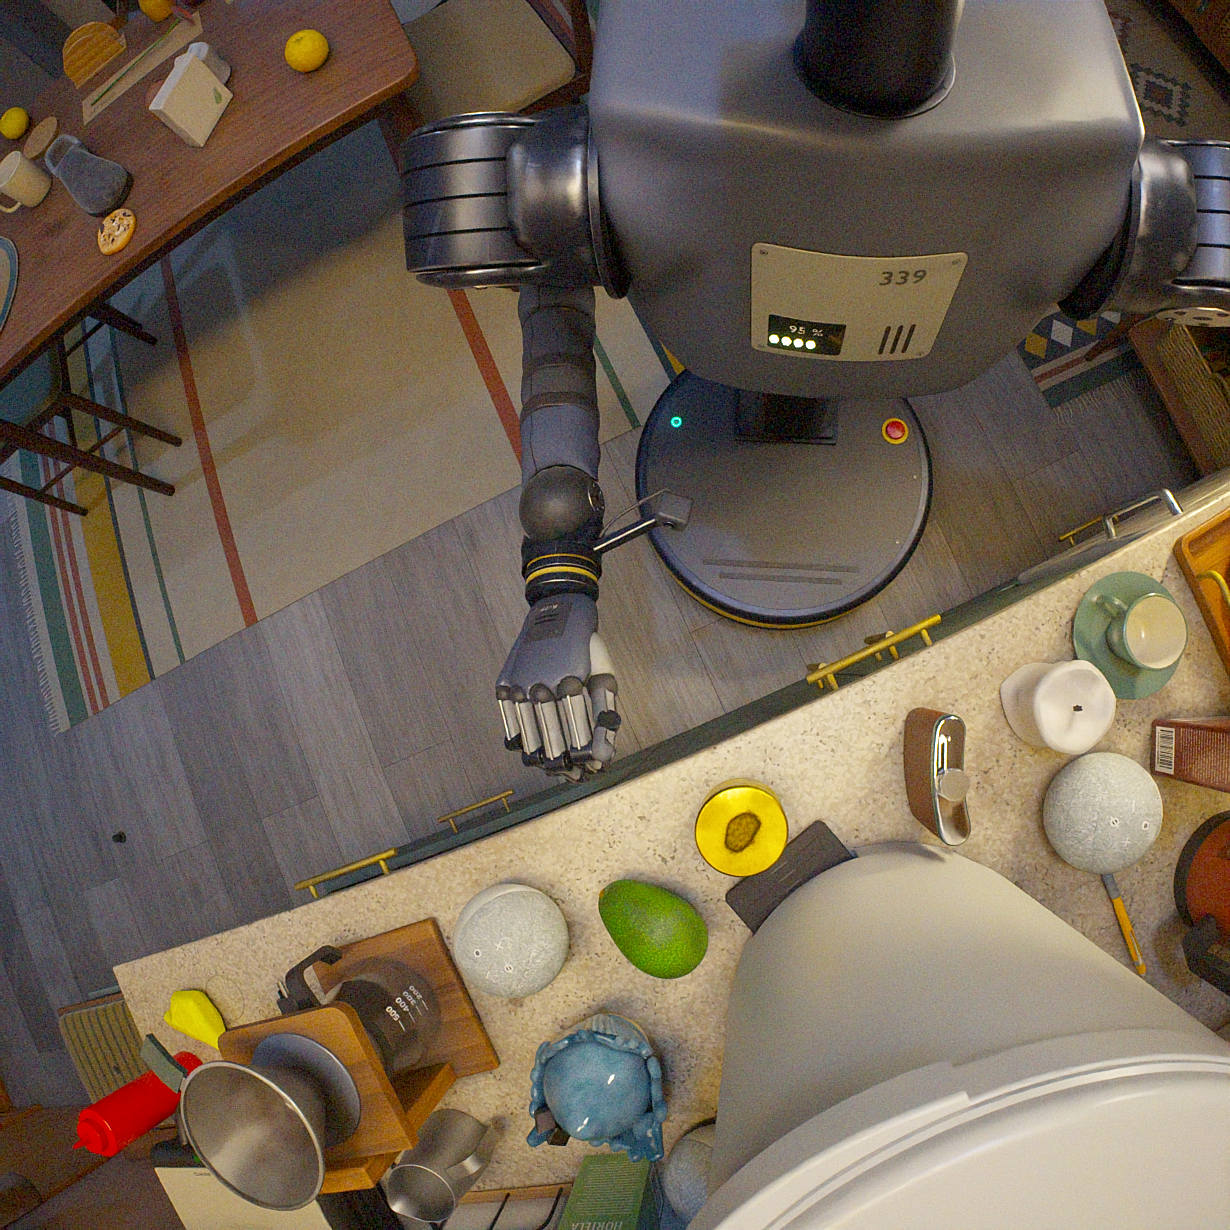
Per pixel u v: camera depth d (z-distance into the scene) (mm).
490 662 1573
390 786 1588
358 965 635
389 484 1656
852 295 396
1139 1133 165
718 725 1129
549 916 571
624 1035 539
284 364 1751
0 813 1827
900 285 381
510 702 534
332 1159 456
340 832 1600
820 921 441
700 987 592
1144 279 324
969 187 304
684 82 308
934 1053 235
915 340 439
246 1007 669
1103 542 834
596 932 614
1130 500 741
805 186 322
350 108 920
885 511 1200
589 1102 483
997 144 280
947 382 505
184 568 1749
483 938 546
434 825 1561
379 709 1610
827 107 293
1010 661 573
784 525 1229
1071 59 273
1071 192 303
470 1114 616
